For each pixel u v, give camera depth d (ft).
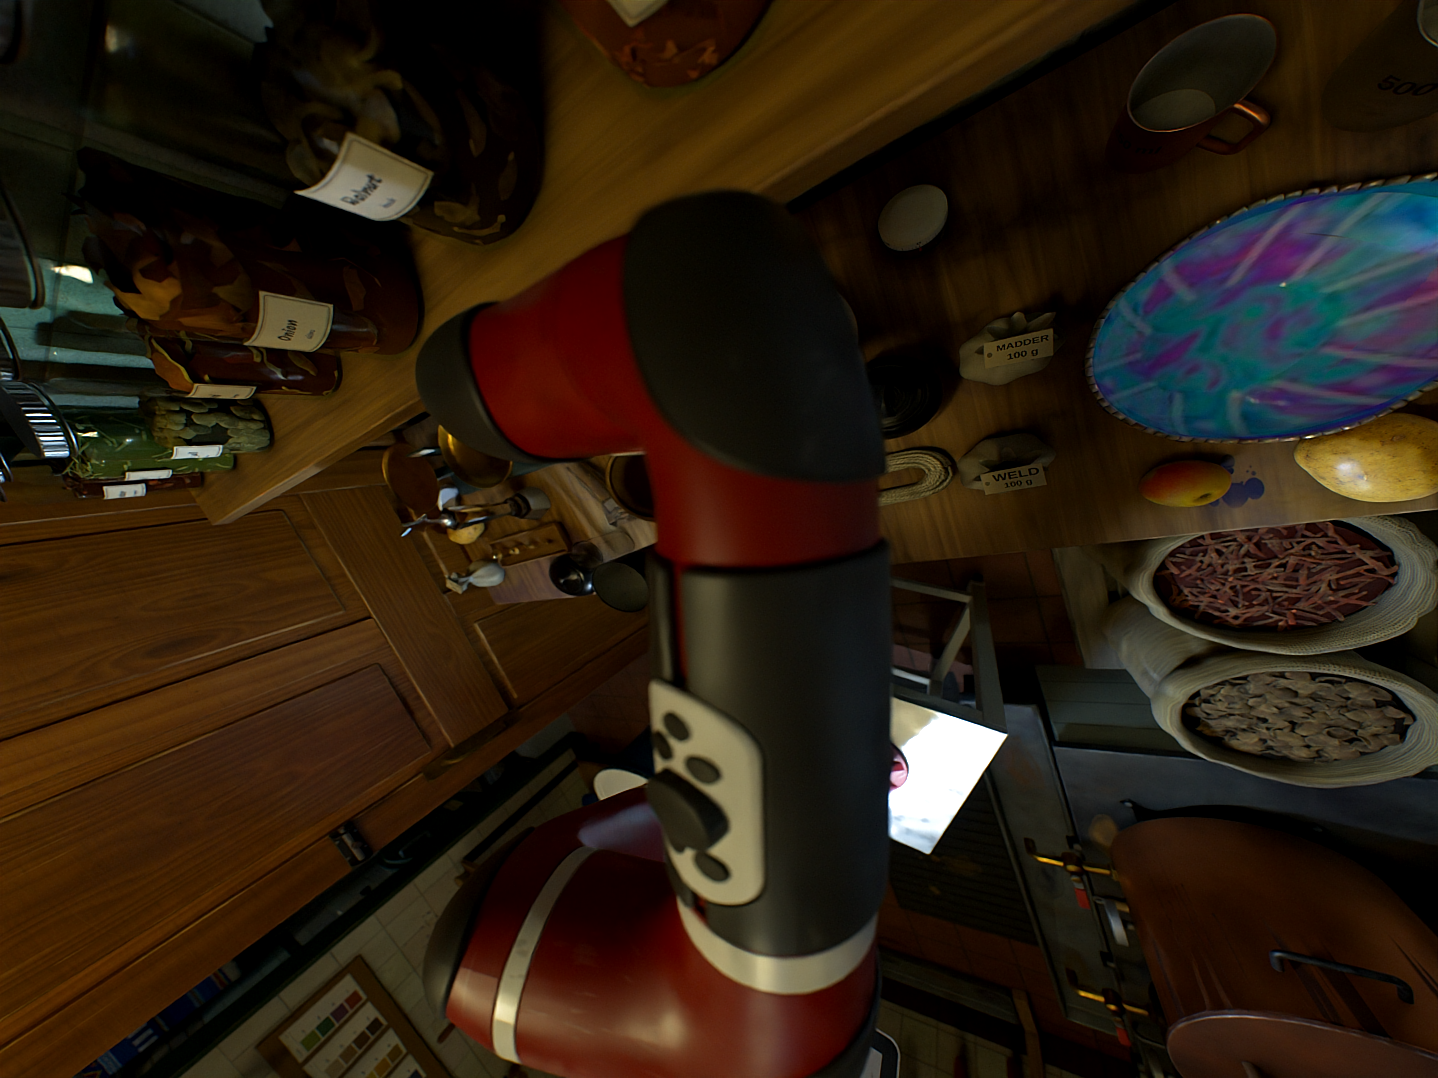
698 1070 0.600
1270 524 1.448
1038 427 1.629
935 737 2.405
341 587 3.154
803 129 0.626
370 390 1.320
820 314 0.362
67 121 0.885
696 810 0.440
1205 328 1.326
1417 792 2.536
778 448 0.344
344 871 2.787
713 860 0.471
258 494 1.992
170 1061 4.444
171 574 2.504
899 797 2.667
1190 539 2.301
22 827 1.974
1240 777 2.903
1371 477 1.186
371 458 3.472
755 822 0.442
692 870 0.509
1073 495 1.657
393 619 3.336
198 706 2.462
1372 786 2.616
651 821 1.402
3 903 1.900
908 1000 7.091
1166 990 2.368
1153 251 1.344
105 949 2.069
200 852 2.358
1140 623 3.252
